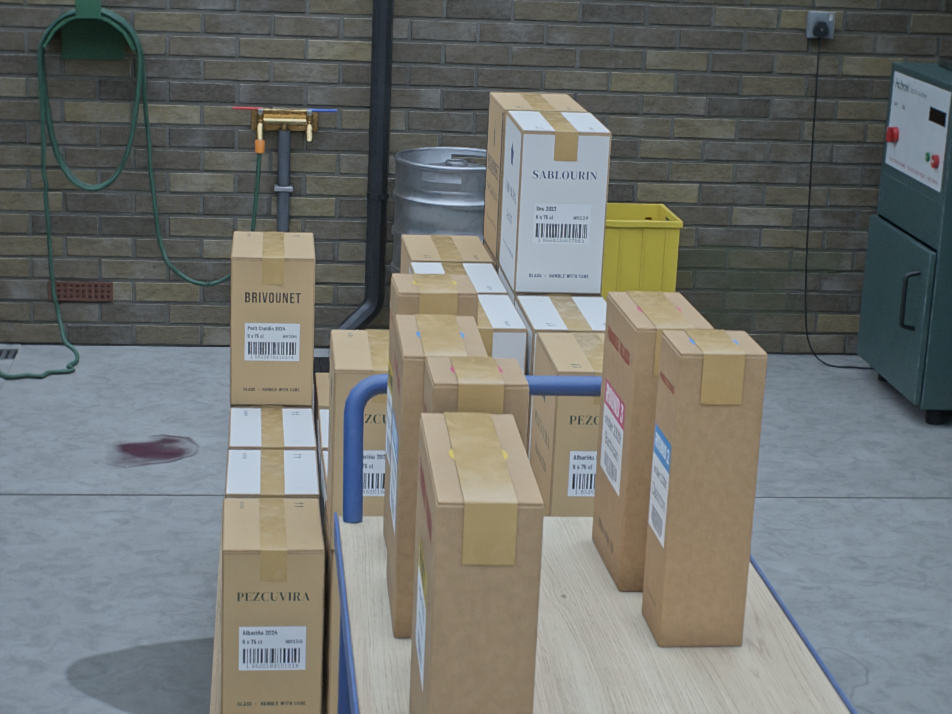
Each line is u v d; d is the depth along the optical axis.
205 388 5.936
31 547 4.588
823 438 5.706
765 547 4.796
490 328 3.573
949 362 5.795
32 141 6.163
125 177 6.227
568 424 3.332
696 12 6.279
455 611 1.719
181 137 6.210
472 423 1.914
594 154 3.797
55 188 6.213
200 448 5.365
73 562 4.507
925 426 5.871
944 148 5.654
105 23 6.082
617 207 6.343
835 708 2.080
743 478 2.170
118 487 5.025
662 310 2.369
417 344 2.166
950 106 5.612
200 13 6.110
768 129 6.412
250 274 4.084
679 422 2.143
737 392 2.140
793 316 6.602
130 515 4.827
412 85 6.248
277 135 6.242
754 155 6.431
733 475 2.168
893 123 6.111
